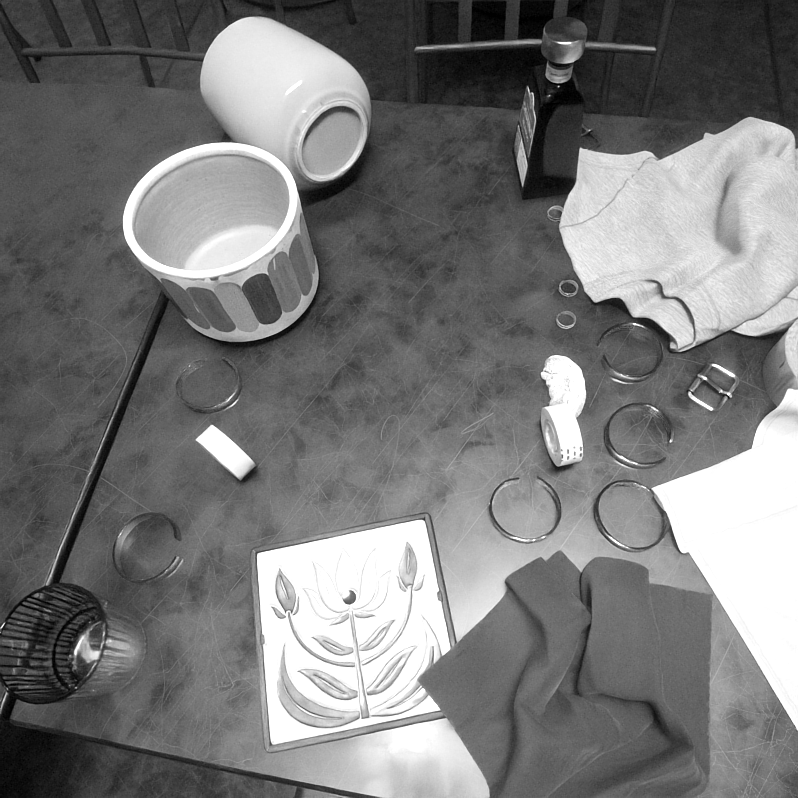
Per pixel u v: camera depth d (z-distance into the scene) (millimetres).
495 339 654
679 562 547
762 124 686
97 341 680
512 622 531
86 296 708
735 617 524
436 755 493
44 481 613
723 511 560
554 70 615
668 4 1028
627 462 581
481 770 486
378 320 673
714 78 1855
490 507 564
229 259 696
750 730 488
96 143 815
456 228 721
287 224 568
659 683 465
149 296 703
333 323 674
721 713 494
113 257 730
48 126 836
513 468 591
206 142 804
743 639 516
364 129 698
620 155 748
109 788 1141
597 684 483
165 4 1094
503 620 533
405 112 807
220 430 626
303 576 547
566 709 484
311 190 728
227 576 563
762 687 500
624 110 1815
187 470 609
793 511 557
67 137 824
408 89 1184
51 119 842
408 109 809
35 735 1186
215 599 555
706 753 482
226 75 667
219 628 544
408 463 599
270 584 546
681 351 636
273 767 496
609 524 564
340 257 712
